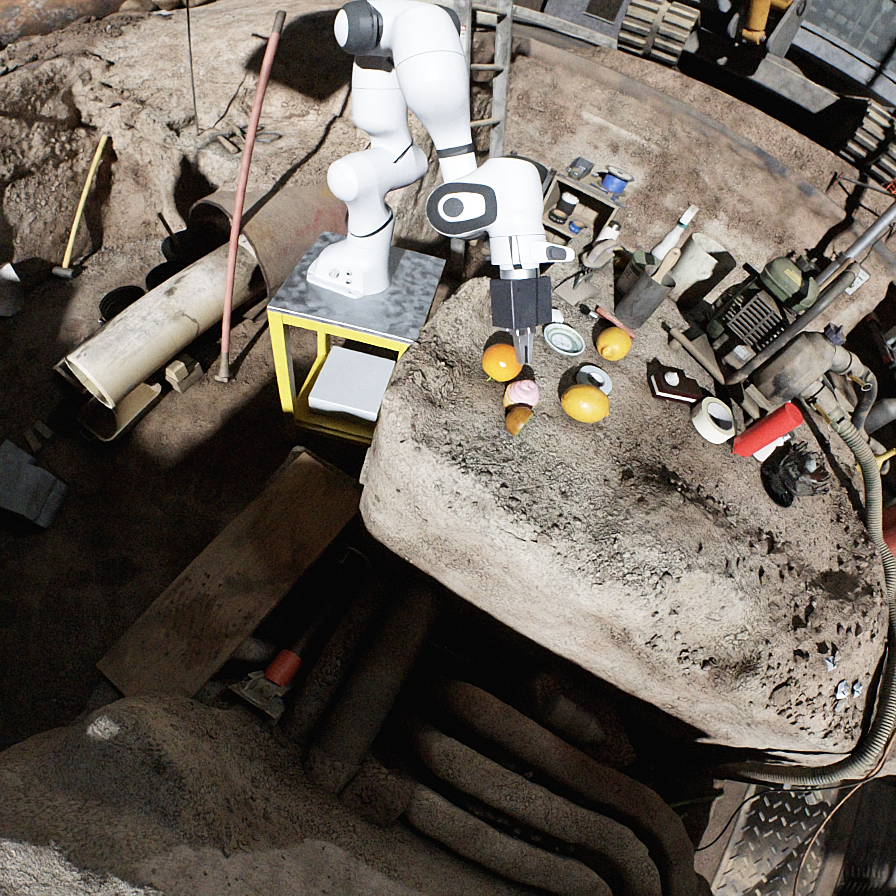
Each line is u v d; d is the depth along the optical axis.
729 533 0.717
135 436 1.513
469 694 0.935
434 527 0.821
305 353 1.897
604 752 0.939
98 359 1.203
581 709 0.953
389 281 1.089
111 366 1.238
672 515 0.678
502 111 1.834
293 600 1.128
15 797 0.295
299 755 0.826
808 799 0.752
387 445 0.751
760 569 0.698
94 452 1.423
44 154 1.362
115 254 1.967
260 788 0.619
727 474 0.829
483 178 0.551
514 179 0.538
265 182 1.447
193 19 1.563
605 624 0.742
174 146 1.487
